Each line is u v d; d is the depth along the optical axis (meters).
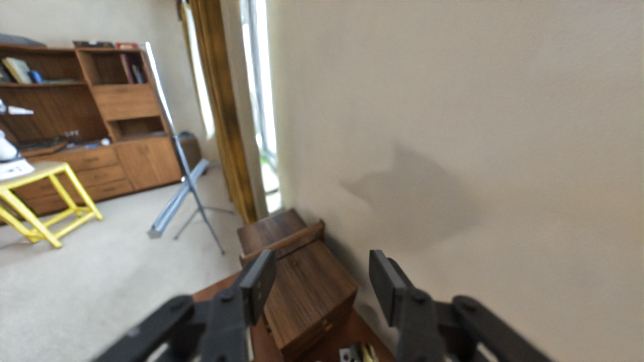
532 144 0.138
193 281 1.164
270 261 0.097
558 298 0.136
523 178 0.148
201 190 2.250
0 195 0.935
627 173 0.094
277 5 0.421
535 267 0.150
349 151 0.347
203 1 0.334
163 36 1.917
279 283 0.340
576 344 0.128
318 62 0.352
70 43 1.443
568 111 0.113
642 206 0.092
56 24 1.335
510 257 0.169
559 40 0.106
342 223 0.435
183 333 0.053
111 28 1.599
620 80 0.089
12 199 0.975
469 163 0.185
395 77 0.230
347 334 0.401
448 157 0.202
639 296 0.099
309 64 0.379
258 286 0.076
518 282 0.165
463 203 0.200
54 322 0.792
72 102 1.611
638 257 0.096
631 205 0.095
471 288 0.211
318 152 0.442
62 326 0.783
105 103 1.614
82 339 0.751
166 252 1.359
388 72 0.237
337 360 0.353
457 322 0.054
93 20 1.484
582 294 0.121
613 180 0.100
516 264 0.165
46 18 1.286
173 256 1.332
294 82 0.451
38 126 1.492
